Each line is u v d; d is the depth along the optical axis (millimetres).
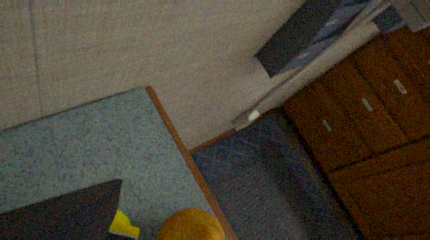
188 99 582
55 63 255
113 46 280
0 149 295
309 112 1548
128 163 347
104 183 70
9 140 302
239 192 1439
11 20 190
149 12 262
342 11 431
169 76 423
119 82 355
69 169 316
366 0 467
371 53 1211
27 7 188
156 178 355
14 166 295
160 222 336
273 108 1648
